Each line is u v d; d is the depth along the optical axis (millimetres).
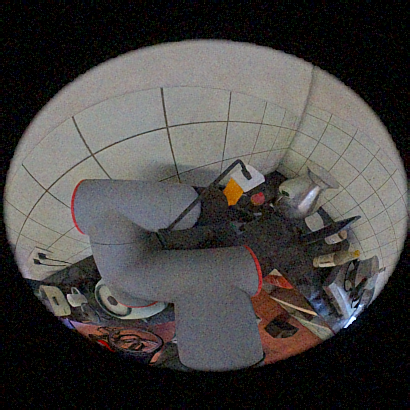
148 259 90
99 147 112
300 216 353
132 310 117
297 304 341
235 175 155
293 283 267
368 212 175
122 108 78
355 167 190
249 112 193
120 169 177
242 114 194
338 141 202
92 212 67
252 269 79
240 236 410
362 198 205
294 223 438
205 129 202
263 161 476
